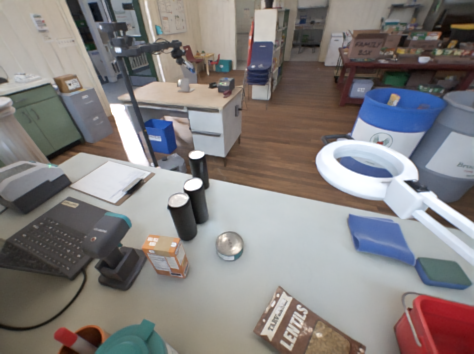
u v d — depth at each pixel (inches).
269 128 125.28
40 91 94.01
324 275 21.59
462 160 62.41
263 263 22.89
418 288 20.24
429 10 210.73
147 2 163.54
